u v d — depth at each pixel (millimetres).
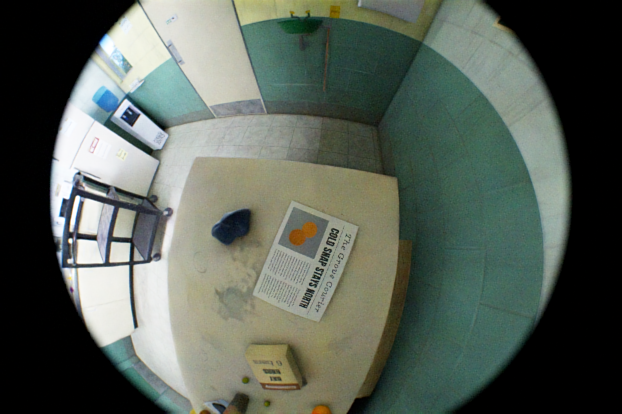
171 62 518
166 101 960
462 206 346
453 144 393
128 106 566
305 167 366
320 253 296
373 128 1347
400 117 857
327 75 881
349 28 465
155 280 792
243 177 358
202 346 190
